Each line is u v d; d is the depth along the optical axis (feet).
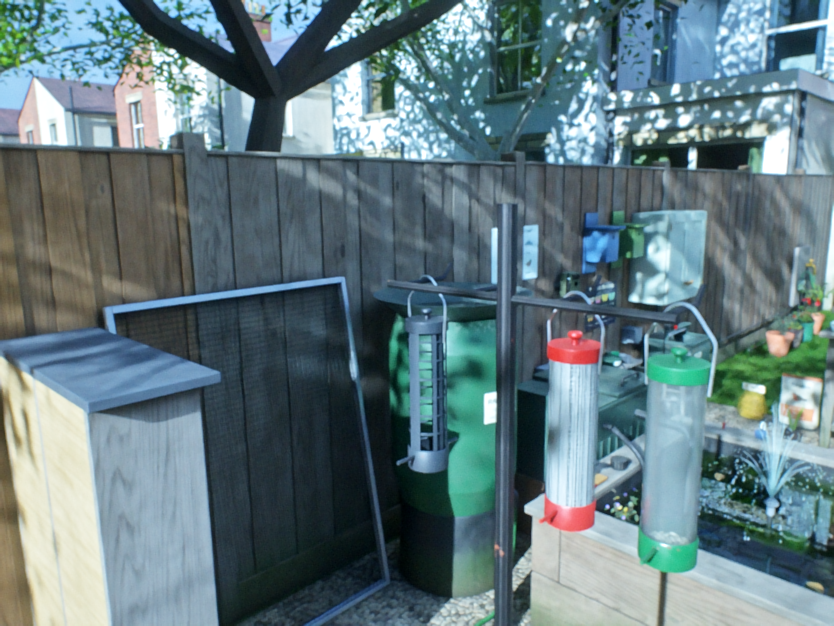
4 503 6.113
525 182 11.495
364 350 9.193
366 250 8.993
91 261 6.429
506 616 2.902
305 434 8.611
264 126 15.263
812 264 26.541
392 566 9.317
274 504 7.705
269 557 7.617
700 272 15.499
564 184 12.417
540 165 11.798
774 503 7.715
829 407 12.727
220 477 7.732
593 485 2.751
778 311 23.833
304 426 8.133
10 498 6.144
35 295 6.106
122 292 6.683
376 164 8.934
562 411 2.665
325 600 8.146
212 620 5.029
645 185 14.872
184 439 4.674
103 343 5.705
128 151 6.521
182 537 4.757
